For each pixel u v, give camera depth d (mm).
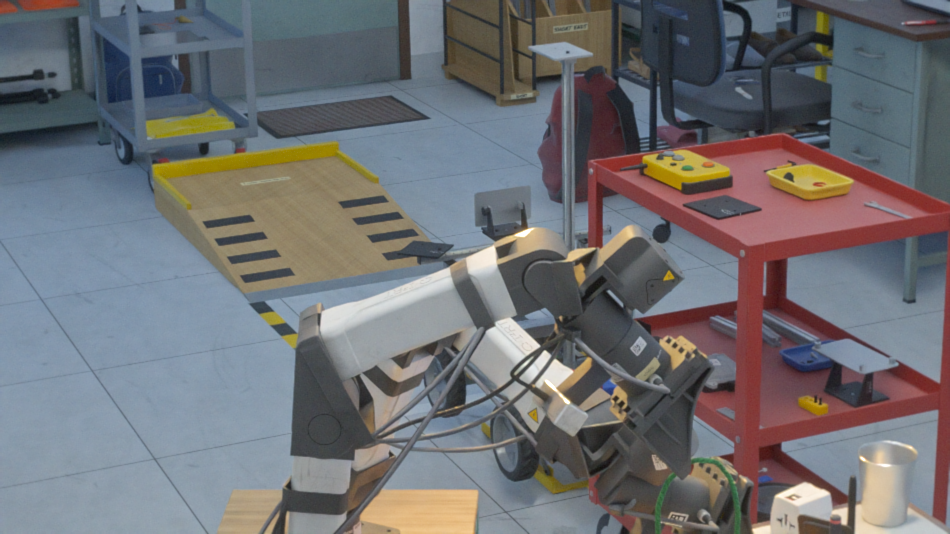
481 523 4158
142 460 4498
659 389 1848
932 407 3426
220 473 4422
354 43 7816
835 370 3509
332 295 5527
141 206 6372
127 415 4747
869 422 3379
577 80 6191
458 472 4401
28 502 4301
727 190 3566
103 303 5503
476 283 1856
